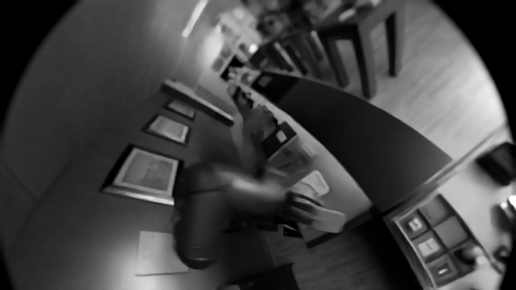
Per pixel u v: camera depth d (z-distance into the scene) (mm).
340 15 509
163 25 856
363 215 411
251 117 1081
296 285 1188
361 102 309
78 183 574
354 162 318
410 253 241
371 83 837
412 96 665
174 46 1587
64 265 318
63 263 318
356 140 319
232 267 1205
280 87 667
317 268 1183
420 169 180
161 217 1018
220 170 177
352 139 329
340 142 360
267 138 965
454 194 168
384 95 890
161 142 1527
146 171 1116
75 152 599
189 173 167
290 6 643
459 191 157
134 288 560
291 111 562
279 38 1255
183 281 822
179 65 2544
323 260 1163
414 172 191
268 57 2200
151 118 1611
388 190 236
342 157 349
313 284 1155
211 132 2796
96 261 476
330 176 565
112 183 781
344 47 1277
